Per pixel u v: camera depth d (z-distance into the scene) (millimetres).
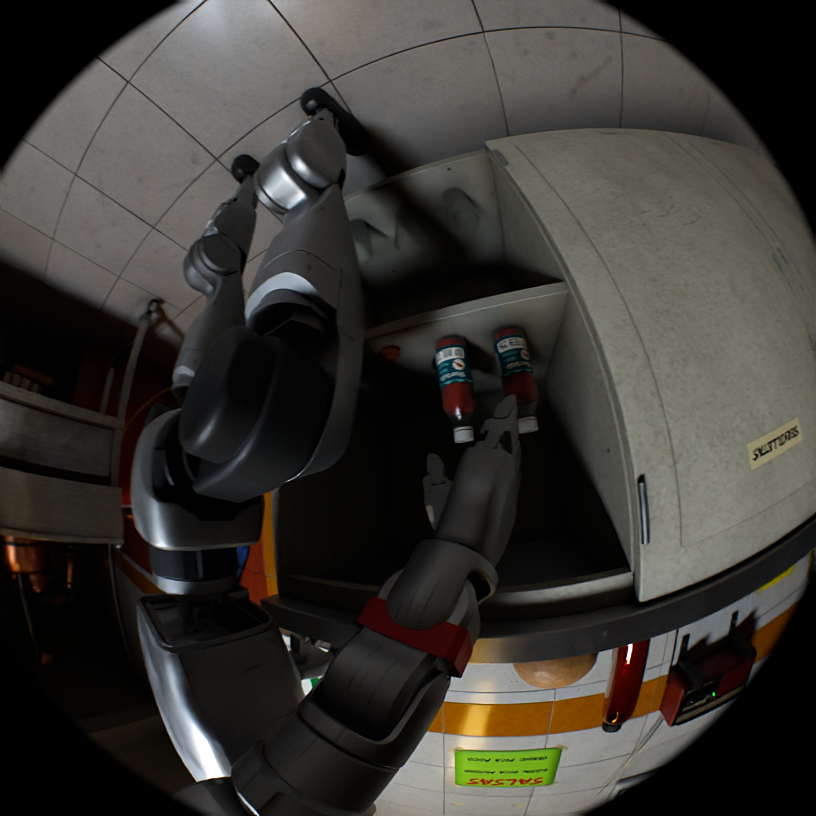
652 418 201
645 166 240
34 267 393
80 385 869
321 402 171
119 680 974
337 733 58
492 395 671
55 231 348
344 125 389
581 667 176
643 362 216
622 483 224
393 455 734
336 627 261
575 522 433
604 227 259
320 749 51
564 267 287
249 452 138
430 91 343
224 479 147
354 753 51
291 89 310
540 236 331
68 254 451
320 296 196
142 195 426
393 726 65
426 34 213
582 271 264
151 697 998
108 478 605
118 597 1426
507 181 372
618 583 187
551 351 466
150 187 416
